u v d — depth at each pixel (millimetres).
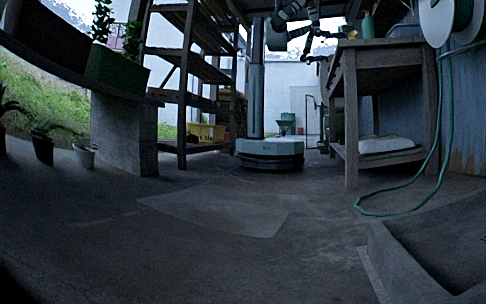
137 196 633
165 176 1086
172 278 188
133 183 777
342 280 261
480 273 99
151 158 1075
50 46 635
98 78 927
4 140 230
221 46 2720
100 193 493
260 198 967
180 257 296
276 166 1653
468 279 101
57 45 677
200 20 2095
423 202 632
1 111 280
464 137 974
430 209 426
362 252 388
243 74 11562
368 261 331
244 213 733
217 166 1725
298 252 425
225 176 1393
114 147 983
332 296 197
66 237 114
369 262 325
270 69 11618
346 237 511
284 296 202
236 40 2978
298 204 892
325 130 3258
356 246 438
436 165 1129
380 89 2322
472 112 960
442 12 927
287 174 1613
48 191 249
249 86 2051
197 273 243
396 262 213
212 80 2802
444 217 405
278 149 1709
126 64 1158
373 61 1444
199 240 427
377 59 1447
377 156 1251
